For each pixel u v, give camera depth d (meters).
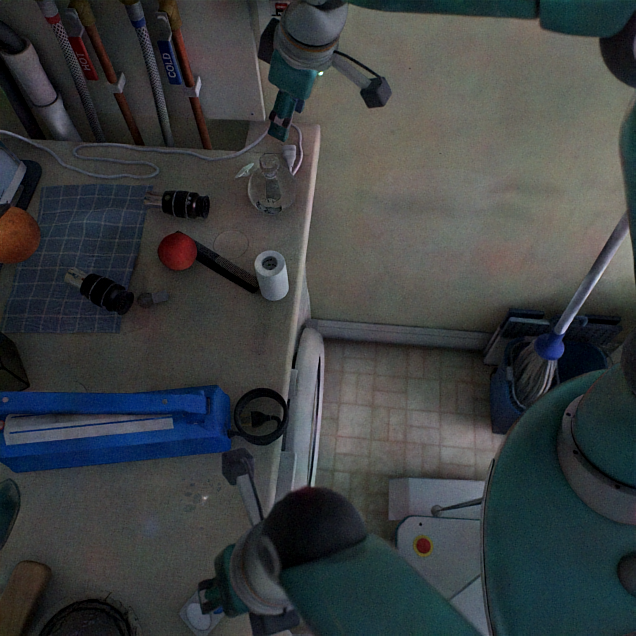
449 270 1.433
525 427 0.749
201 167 0.995
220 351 0.836
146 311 0.870
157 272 0.900
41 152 1.021
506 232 1.268
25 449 0.709
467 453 1.668
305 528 0.362
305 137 1.020
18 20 0.886
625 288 1.424
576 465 0.679
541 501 0.697
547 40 0.841
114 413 0.672
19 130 1.132
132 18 0.824
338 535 0.364
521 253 1.335
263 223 0.937
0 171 0.921
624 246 1.270
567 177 1.094
